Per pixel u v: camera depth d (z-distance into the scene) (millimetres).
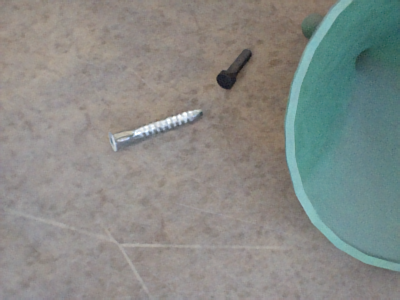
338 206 436
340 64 457
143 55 561
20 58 566
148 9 590
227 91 536
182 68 551
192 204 482
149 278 453
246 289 445
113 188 492
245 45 562
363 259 432
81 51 567
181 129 518
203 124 520
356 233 437
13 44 575
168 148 509
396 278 444
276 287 445
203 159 502
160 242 467
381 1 428
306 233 465
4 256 467
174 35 572
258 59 553
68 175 501
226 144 509
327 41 410
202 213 478
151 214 479
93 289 451
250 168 496
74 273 458
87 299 447
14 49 572
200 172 496
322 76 432
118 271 457
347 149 458
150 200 485
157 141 513
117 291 449
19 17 592
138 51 564
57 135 521
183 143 511
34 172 503
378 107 484
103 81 548
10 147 517
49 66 560
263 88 536
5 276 459
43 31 582
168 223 475
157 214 479
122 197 488
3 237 475
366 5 419
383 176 463
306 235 464
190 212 479
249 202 481
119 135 506
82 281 454
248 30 571
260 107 526
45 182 498
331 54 431
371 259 433
